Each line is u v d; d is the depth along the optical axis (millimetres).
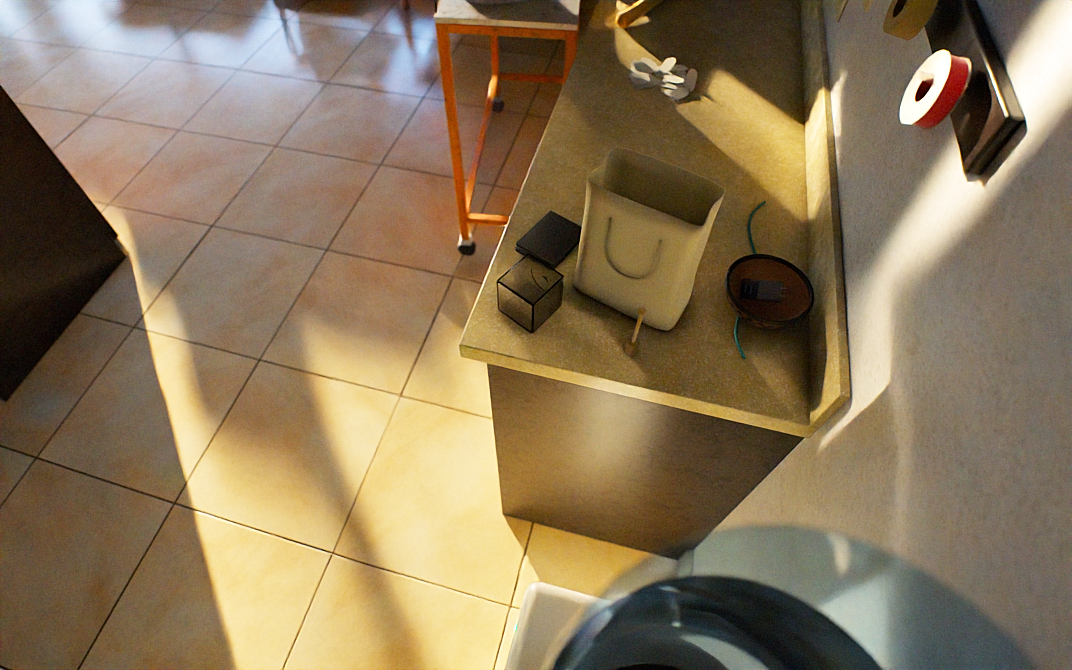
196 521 1654
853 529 680
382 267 2200
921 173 704
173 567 1580
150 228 2307
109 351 1975
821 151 1097
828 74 1206
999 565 430
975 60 591
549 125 1246
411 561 1606
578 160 1182
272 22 3225
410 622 1518
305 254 2234
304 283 2153
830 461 793
